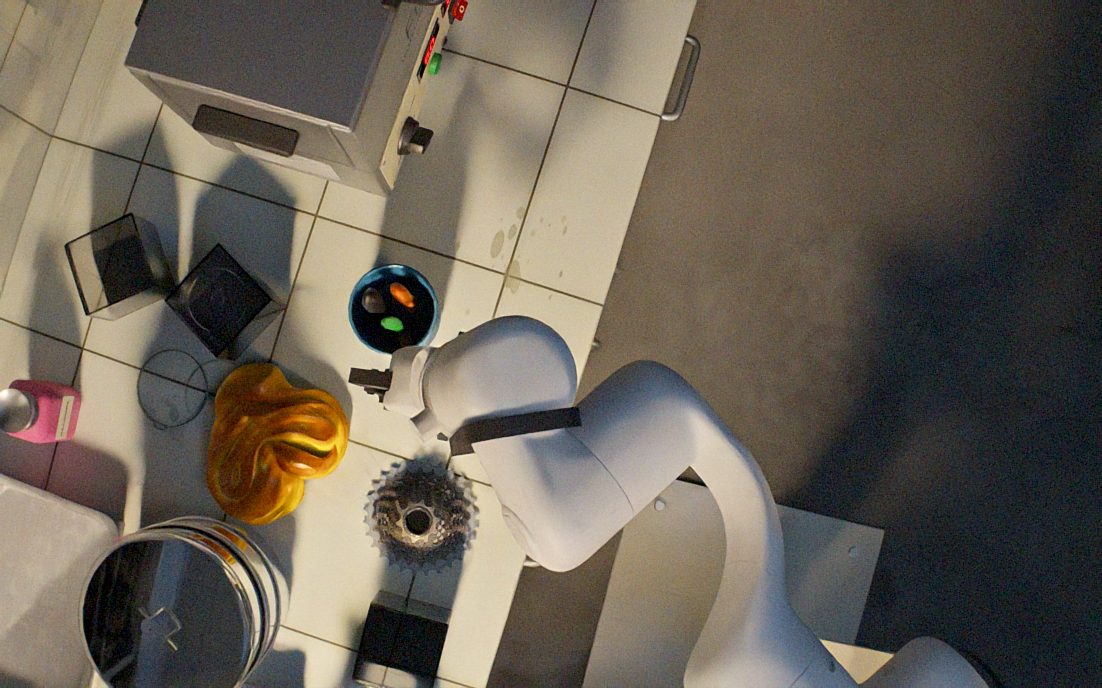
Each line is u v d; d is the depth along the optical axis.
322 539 1.110
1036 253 2.027
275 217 1.118
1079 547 2.013
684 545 1.958
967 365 2.011
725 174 1.998
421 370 0.792
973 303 2.016
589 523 0.666
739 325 1.990
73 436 1.098
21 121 1.029
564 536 0.663
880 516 1.992
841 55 2.019
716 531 1.962
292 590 1.106
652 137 1.142
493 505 1.120
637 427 0.678
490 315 1.127
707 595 1.958
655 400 0.684
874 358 2.002
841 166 2.011
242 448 1.060
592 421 0.682
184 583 0.909
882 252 2.009
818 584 1.969
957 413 2.007
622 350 1.977
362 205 1.124
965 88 2.031
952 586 1.995
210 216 1.115
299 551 1.108
